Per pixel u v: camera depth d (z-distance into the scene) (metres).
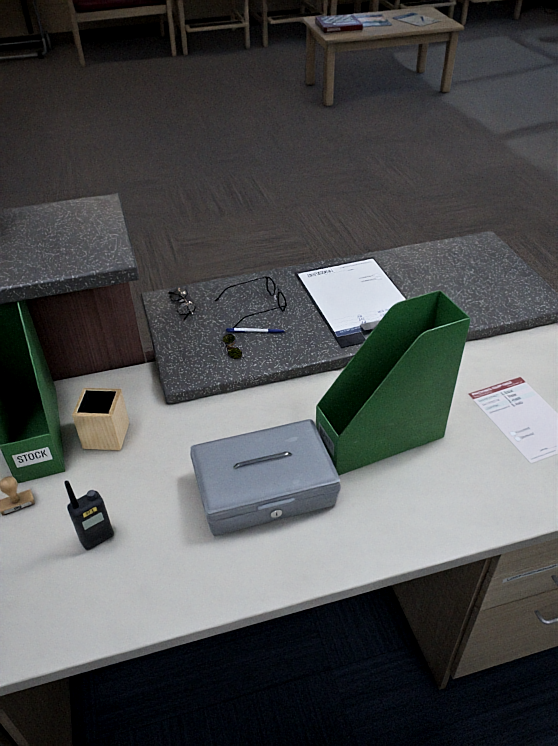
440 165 3.952
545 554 1.299
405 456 1.322
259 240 3.358
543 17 6.235
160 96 4.895
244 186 3.801
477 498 1.242
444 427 1.334
